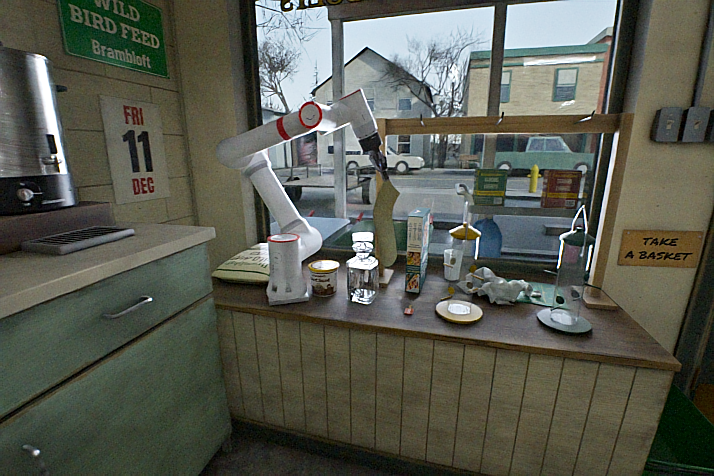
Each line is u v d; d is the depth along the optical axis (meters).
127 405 0.787
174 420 0.938
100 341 0.715
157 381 0.873
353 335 1.065
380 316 1.071
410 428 1.095
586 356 0.862
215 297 1.216
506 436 1.005
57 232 0.860
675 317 1.217
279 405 1.233
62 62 1.069
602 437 0.922
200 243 1.004
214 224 1.694
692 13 0.988
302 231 1.267
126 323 0.776
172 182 1.564
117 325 0.753
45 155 0.820
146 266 0.822
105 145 1.237
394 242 1.261
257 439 1.299
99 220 0.970
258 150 1.110
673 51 1.026
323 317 1.066
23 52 0.752
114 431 0.756
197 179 1.655
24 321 0.574
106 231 0.889
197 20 1.445
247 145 1.092
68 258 0.724
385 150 1.238
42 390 0.606
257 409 1.271
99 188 1.227
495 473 1.049
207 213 1.689
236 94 1.507
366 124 1.063
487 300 1.178
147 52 1.375
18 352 0.567
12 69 0.740
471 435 1.038
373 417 1.126
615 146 1.038
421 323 1.025
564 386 0.916
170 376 0.917
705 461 1.034
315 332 1.103
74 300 0.657
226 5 1.393
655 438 1.240
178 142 1.582
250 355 1.209
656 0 1.006
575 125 1.073
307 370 1.153
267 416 1.265
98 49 1.177
